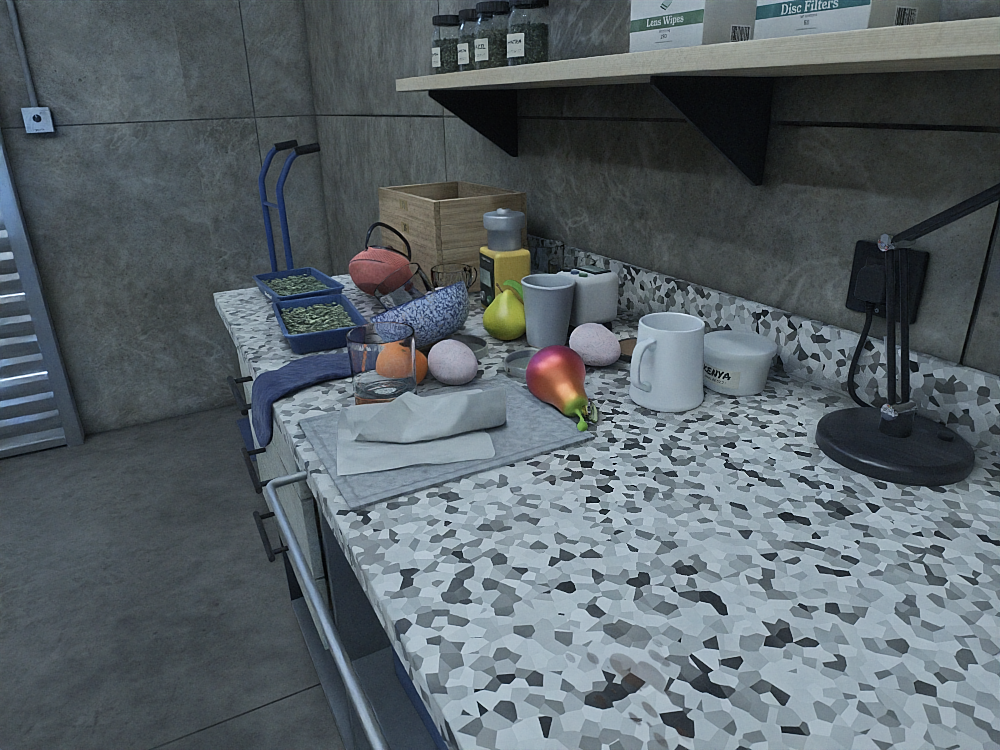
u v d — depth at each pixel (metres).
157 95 2.531
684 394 0.788
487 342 0.997
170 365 2.874
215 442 2.713
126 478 2.458
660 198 1.076
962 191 0.676
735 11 0.709
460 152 1.679
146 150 2.572
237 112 2.683
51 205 2.479
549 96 1.291
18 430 2.601
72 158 2.464
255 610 1.797
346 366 0.932
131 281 2.696
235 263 2.869
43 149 2.412
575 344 0.920
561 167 1.303
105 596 1.855
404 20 1.823
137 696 1.532
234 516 2.217
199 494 2.347
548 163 1.341
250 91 2.681
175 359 2.876
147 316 2.767
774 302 0.917
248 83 2.668
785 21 0.628
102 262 2.623
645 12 0.761
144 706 1.506
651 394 0.796
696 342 0.775
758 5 0.652
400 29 1.859
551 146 1.319
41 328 2.520
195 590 1.876
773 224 0.893
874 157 0.752
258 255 2.904
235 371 3.019
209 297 2.862
